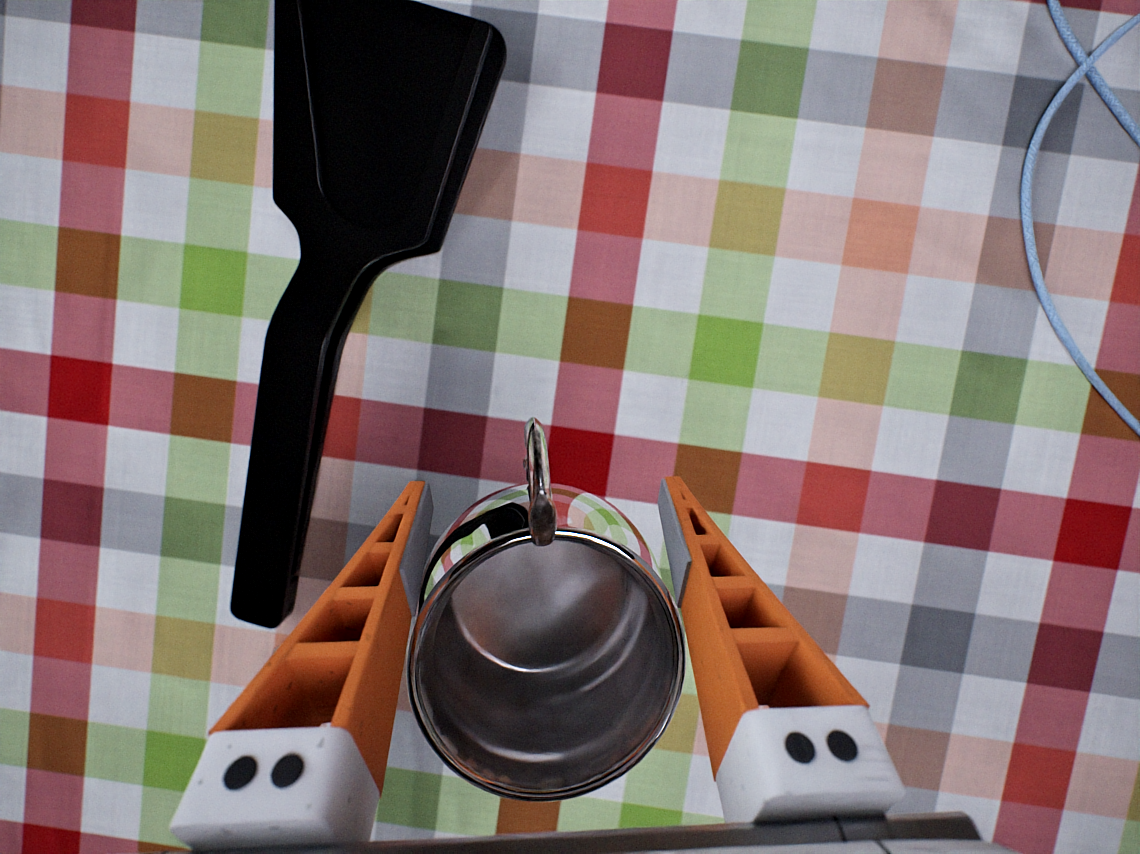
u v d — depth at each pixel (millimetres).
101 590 267
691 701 264
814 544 256
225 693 270
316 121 223
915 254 244
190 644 268
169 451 261
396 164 241
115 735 273
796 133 242
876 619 258
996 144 240
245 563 247
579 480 257
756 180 244
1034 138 237
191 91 247
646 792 268
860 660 260
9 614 270
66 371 259
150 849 278
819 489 254
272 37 244
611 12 240
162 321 256
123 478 263
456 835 272
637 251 247
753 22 238
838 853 72
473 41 209
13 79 249
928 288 245
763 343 249
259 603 252
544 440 119
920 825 84
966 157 240
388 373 255
